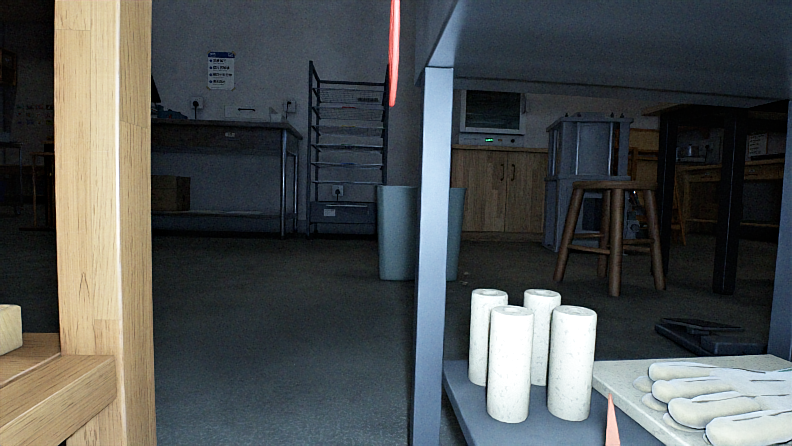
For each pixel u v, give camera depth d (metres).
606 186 1.429
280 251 2.238
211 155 3.269
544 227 2.907
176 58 3.196
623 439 0.308
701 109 1.557
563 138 2.513
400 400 0.631
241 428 0.539
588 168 2.526
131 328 0.368
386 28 3.312
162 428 0.530
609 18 0.284
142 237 0.384
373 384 0.683
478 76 0.433
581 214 2.518
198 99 3.199
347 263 1.907
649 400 0.334
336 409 0.598
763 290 1.527
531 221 3.084
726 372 0.342
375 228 3.416
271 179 3.320
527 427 0.323
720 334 0.986
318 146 2.999
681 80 0.417
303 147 3.323
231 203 3.307
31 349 0.356
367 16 3.293
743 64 0.361
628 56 0.356
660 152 1.766
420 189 0.417
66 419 0.292
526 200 3.070
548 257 2.309
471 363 0.403
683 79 0.414
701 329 0.840
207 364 0.738
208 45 3.209
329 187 3.362
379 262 1.544
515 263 2.054
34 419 0.262
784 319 0.470
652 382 0.361
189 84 3.217
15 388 0.284
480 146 2.994
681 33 0.302
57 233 0.343
